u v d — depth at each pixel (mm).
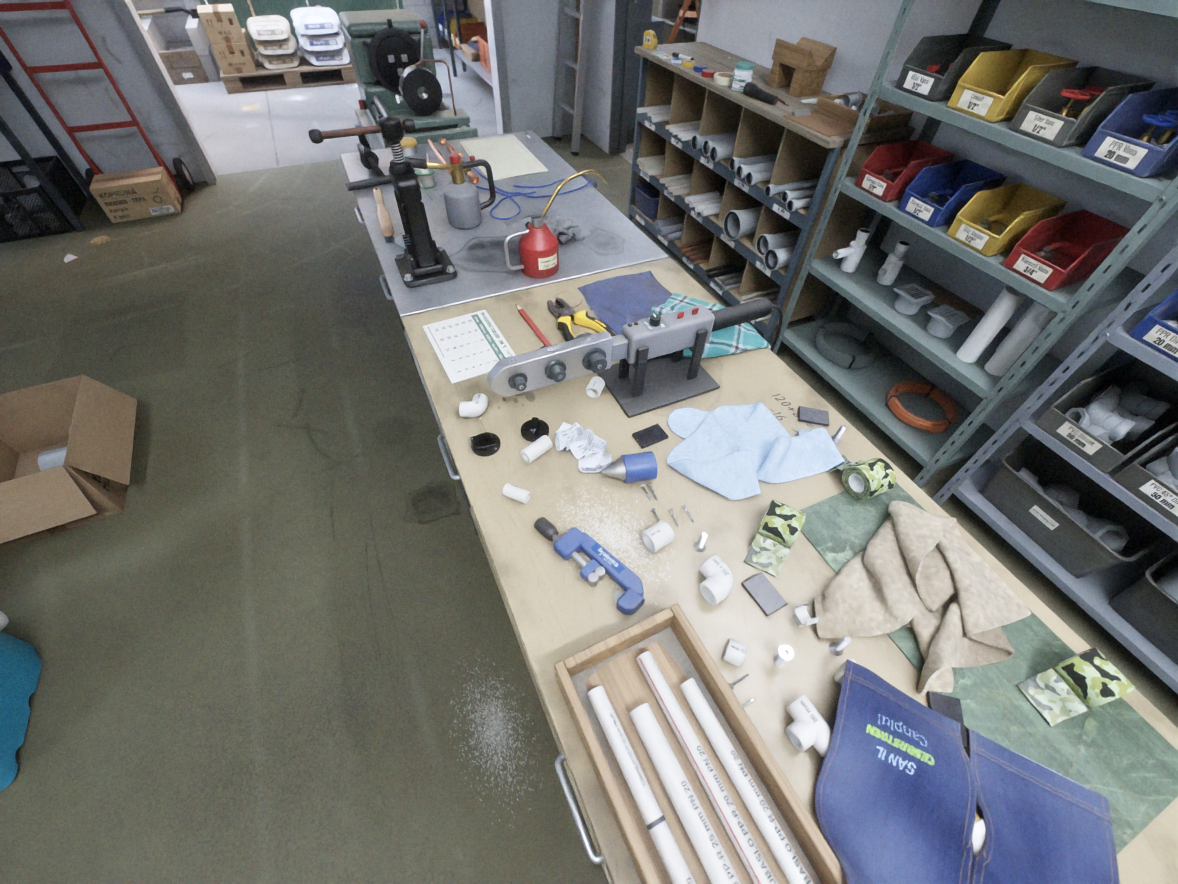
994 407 1557
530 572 694
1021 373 1446
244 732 1293
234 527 1683
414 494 1795
